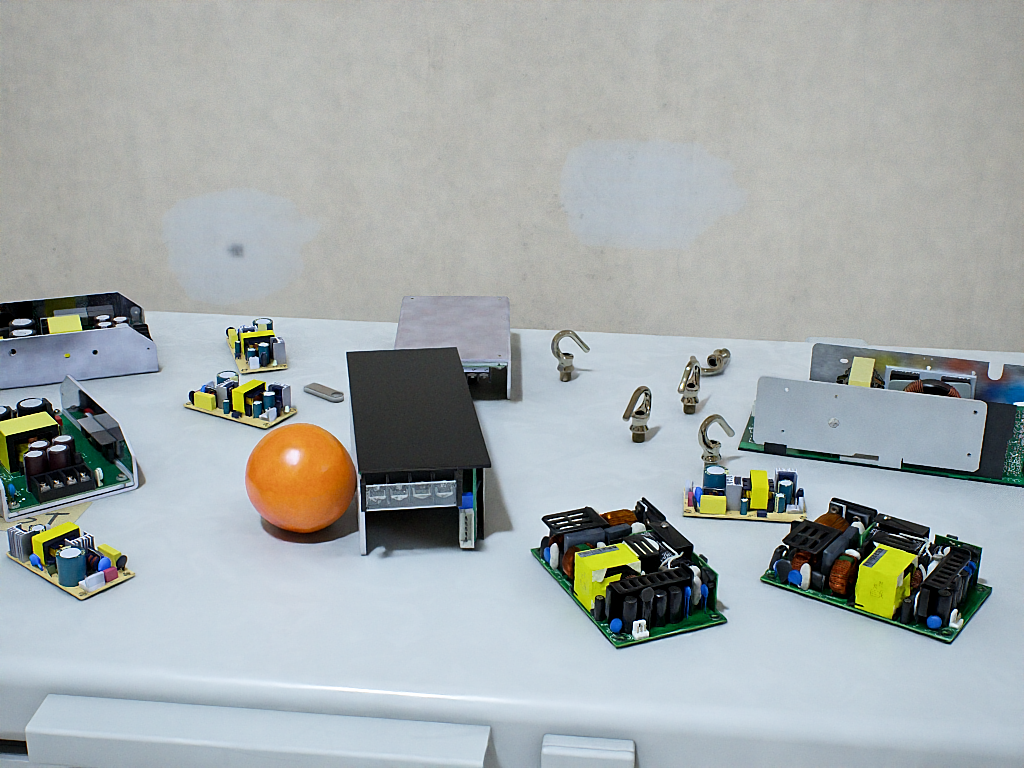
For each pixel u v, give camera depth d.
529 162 1.430
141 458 1.113
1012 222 1.402
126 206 1.492
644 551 0.924
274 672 0.854
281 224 1.481
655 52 1.376
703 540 1.004
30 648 0.874
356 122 1.433
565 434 1.161
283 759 0.819
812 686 0.847
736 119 1.392
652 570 0.931
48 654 0.869
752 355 1.320
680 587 0.898
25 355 1.224
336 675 0.852
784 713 0.824
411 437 1.001
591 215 1.443
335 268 1.493
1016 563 0.980
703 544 0.999
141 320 1.343
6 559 0.971
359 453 0.977
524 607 0.923
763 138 1.396
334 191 1.462
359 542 0.997
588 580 0.905
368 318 1.511
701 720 0.824
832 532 0.947
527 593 0.938
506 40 1.387
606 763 0.819
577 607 0.923
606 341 1.348
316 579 0.951
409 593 0.937
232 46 1.417
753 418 1.187
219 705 0.851
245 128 1.447
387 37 1.398
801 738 0.819
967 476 1.094
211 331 1.362
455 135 1.427
